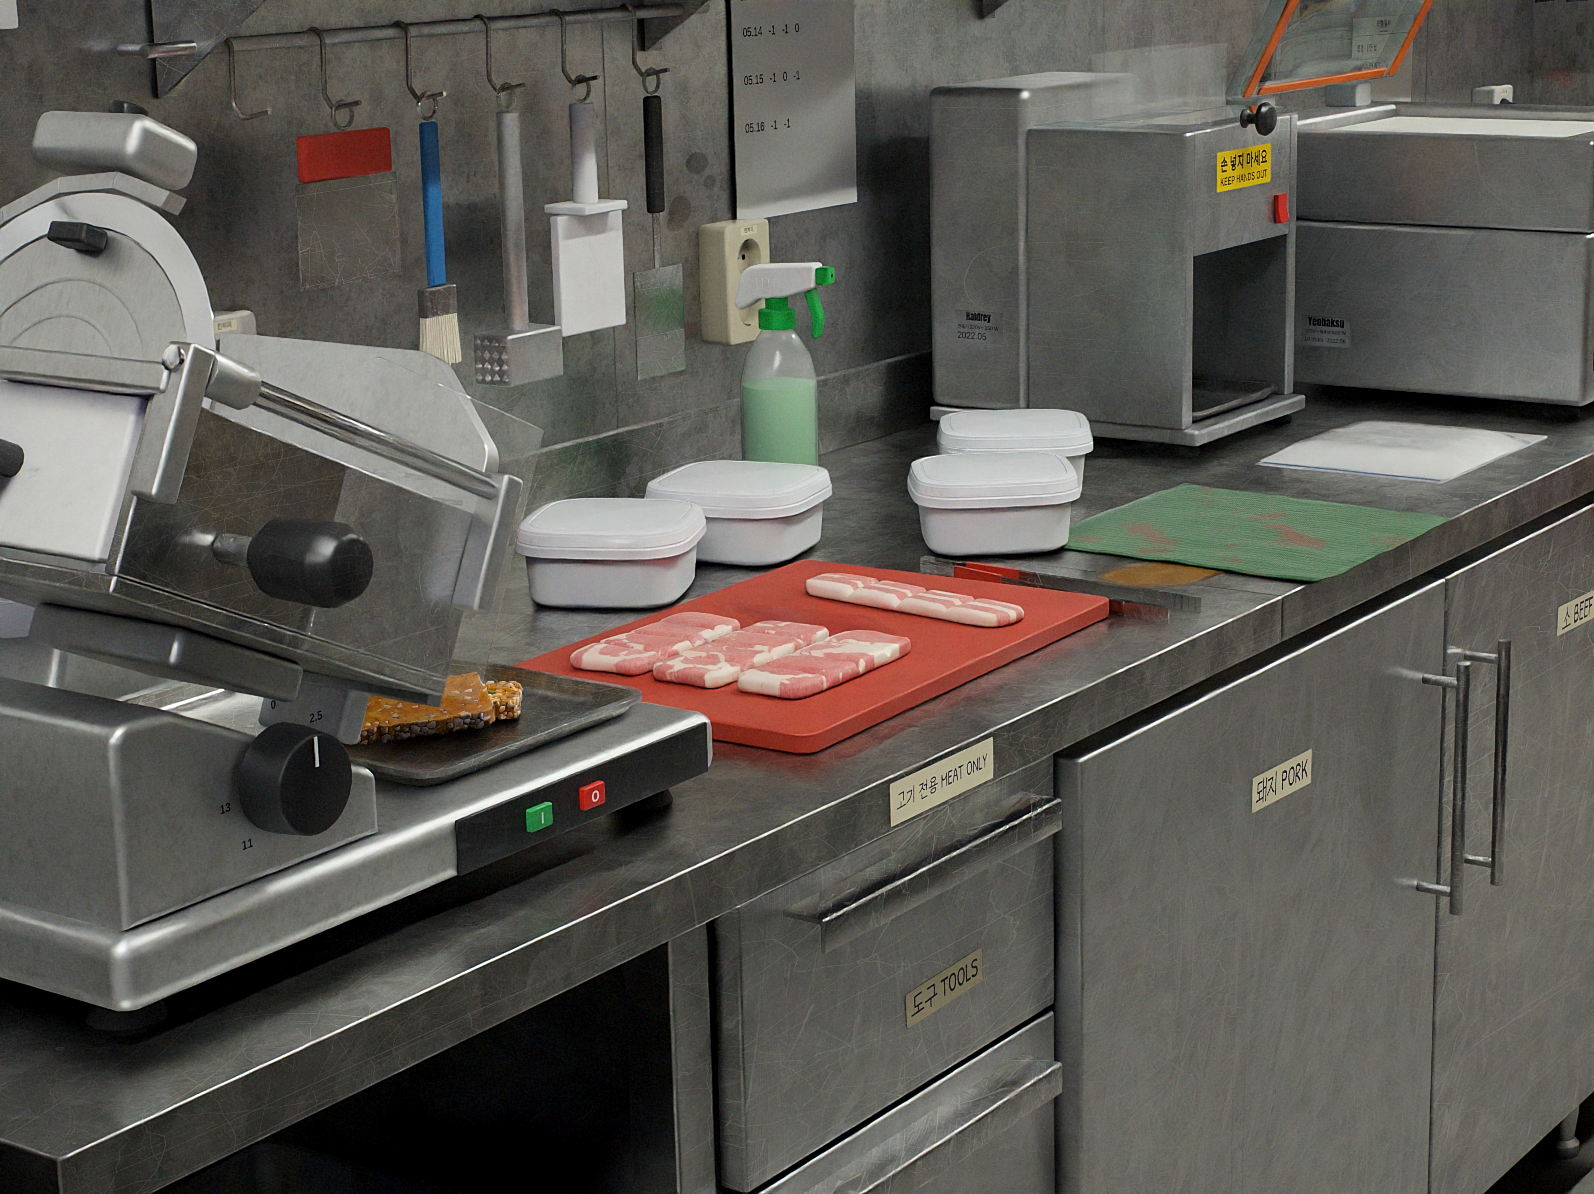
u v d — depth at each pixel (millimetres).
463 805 1719
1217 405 3039
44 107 2195
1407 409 3235
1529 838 2952
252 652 1609
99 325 1893
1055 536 2575
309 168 2319
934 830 2051
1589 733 3059
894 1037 2040
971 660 2186
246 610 1524
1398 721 2646
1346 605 2524
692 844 1830
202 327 1840
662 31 2744
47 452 1500
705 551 2568
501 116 2503
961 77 3220
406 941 1674
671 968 1851
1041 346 3061
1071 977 2217
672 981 1853
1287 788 2469
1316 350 3286
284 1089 1517
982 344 3103
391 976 1620
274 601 1540
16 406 1521
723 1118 1911
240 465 1508
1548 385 3136
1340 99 3562
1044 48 3355
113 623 1593
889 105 3112
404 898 1745
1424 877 2739
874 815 1948
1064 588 2449
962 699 2138
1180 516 2710
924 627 2285
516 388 2672
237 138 2357
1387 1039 2711
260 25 2363
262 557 1459
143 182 1902
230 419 1500
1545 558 2897
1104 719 2193
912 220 3173
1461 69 4323
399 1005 1583
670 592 2427
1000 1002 2156
